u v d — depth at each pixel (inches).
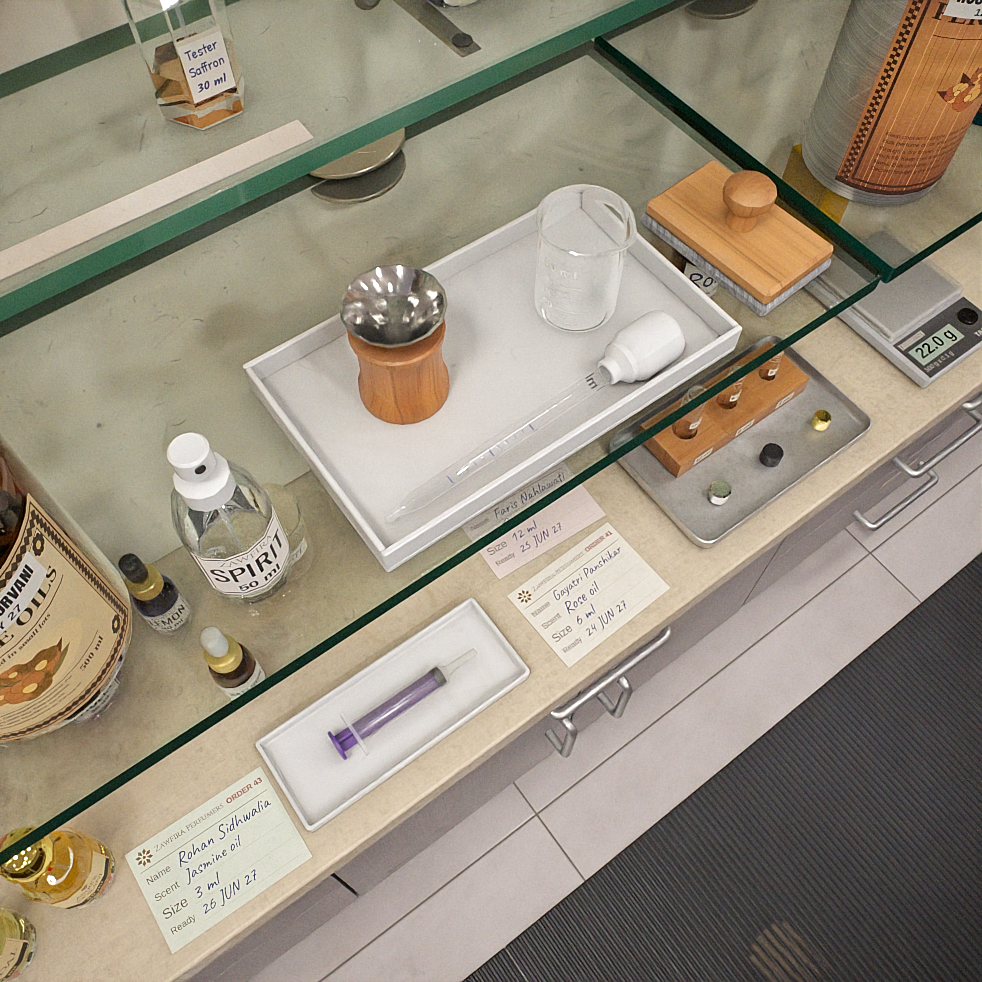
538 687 26.60
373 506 16.30
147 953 23.11
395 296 16.07
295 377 17.69
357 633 27.40
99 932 23.34
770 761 45.15
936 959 40.78
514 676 26.64
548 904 42.06
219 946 23.25
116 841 24.44
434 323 15.41
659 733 45.98
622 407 16.83
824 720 46.16
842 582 50.09
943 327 32.38
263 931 32.59
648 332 16.92
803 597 49.65
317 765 25.36
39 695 13.16
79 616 13.13
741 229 18.87
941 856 42.95
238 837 24.50
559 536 28.99
